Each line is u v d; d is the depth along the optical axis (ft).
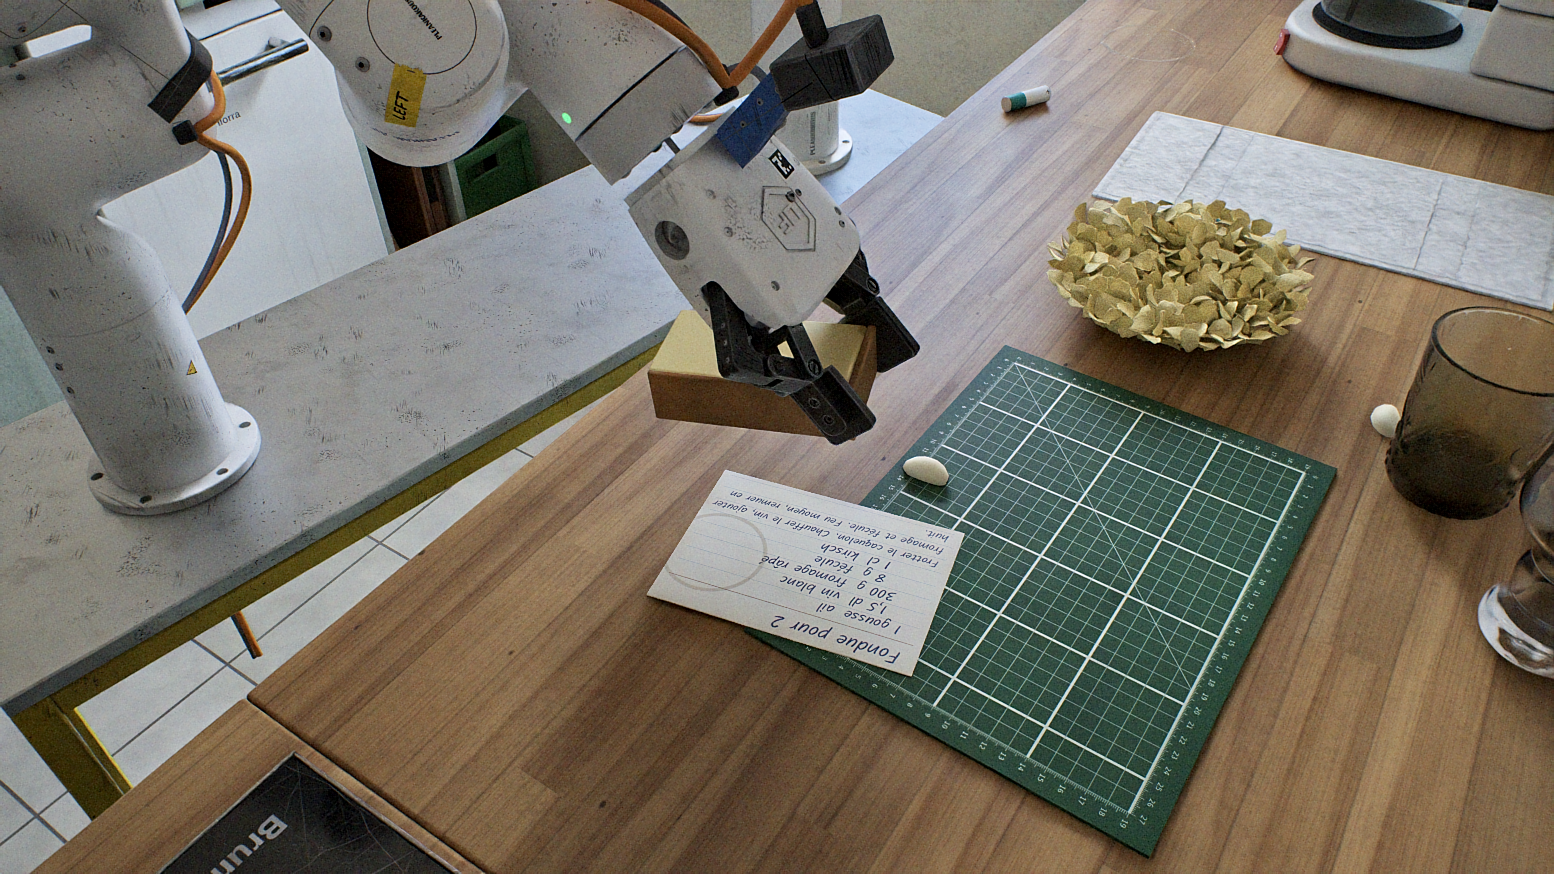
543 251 3.641
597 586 2.005
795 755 1.738
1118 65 3.673
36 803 5.012
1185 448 2.245
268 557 2.660
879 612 1.933
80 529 2.716
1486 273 2.706
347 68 1.495
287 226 6.132
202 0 5.183
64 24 2.224
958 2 5.850
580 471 2.234
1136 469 2.201
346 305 3.424
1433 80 3.325
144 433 2.652
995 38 5.846
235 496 2.795
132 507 2.728
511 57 1.777
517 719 1.795
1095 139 3.280
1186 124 3.327
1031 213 2.966
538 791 1.697
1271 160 3.151
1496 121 3.329
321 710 1.814
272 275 6.163
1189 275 2.564
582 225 3.762
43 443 2.958
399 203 7.167
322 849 1.610
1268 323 2.407
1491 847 1.607
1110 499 2.139
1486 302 2.628
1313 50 3.498
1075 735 1.747
